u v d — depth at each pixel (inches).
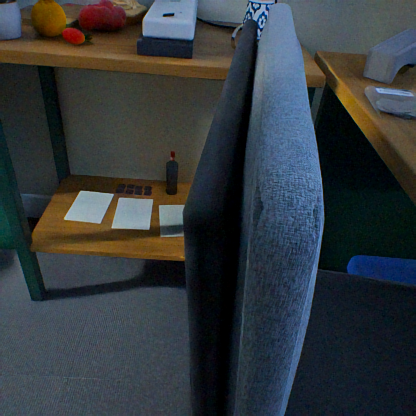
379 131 22.39
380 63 28.63
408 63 29.44
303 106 7.70
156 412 36.94
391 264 41.88
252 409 8.26
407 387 21.61
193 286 7.12
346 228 46.93
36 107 48.24
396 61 27.85
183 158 52.45
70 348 41.59
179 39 28.95
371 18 41.58
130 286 49.09
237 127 8.91
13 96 47.40
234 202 9.67
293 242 5.42
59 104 47.37
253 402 8.08
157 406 37.40
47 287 47.96
